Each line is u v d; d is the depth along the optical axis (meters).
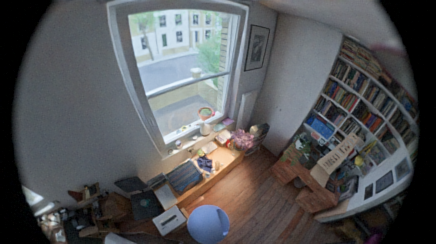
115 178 1.146
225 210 1.726
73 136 0.568
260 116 2.483
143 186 1.335
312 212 1.499
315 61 1.130
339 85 1.137
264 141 2.643
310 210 1.455
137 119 0.994
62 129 0.461
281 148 2.315
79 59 0.383
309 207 1.472
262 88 2.133
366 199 0.557
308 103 1.495
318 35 0.906
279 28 1.294
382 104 0.517
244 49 1.300
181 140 1.808
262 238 1.318
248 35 1.186
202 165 1.690
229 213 1.686
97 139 0.774
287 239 1.223
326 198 1.141
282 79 1.712
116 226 1.184
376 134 0.663
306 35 1.032
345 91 1.082
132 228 1.264
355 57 0.672
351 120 1.020
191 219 0.907
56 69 0.268
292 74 1.527
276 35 1.399
